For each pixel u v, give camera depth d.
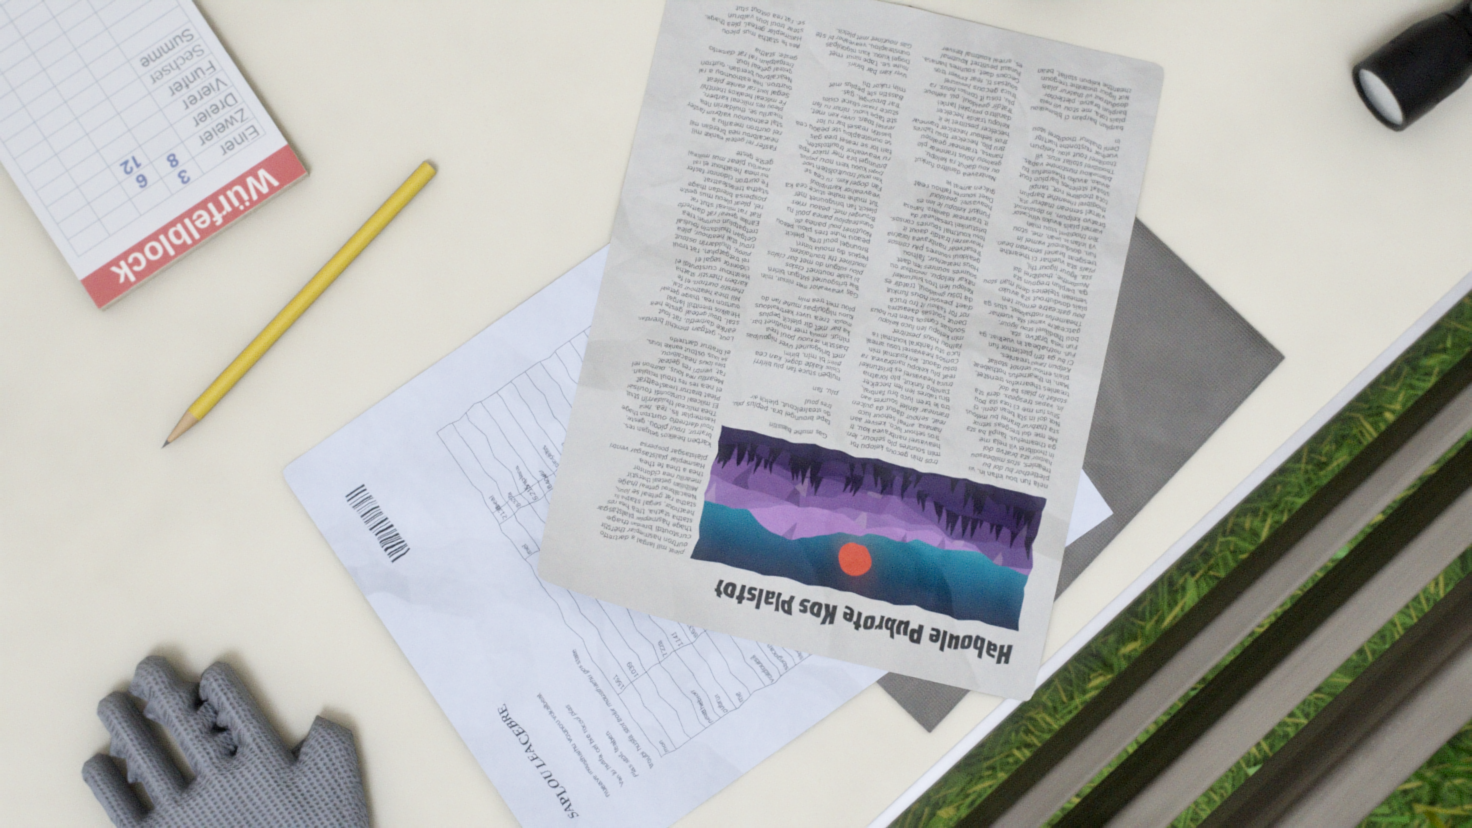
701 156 1.036
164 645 1.018
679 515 1.022
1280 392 1.031
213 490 1.024
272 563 1.021
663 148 1.037
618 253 1.031
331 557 1.022
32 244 1.032
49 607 1.019
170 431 1.026
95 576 1.020
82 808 1.012
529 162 1.037
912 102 1.037
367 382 1.028
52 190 1.027
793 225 1.033
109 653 1.017
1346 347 1.033
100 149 1.029
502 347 1.028
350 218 1.034
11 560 1.020
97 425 1.026
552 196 1.036
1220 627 1.510
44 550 1.021
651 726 1.015
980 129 1.038
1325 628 1.213
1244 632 1.510
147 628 1.018
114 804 0.992
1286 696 1.210
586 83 1.040
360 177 1.036
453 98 1.039
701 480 1.023
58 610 1.019
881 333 1.029
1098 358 1.030
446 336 1.030
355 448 1.025
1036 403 1.027
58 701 1.015
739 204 1.033
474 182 1.036
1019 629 1.019
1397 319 1.034
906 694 1.017
